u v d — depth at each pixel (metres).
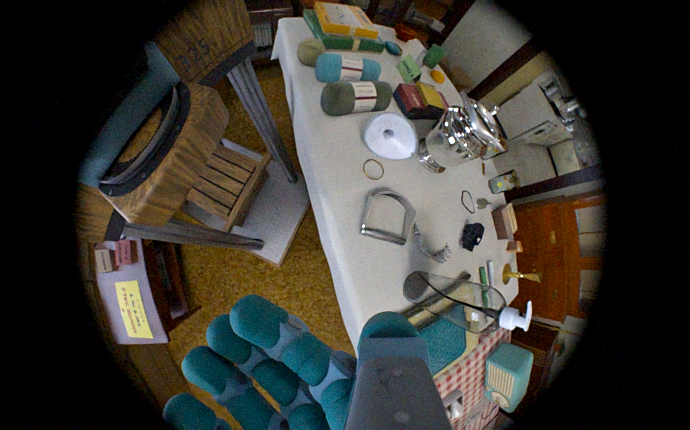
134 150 0.086
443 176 0.433
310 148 0.362
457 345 0.323
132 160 0.085
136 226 0.189
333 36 0.373
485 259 0.439
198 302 0.840
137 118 0.079
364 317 0.335
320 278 1.047
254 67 1.121
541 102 1.085
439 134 0.316
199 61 0.146
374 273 0.352
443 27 1.119
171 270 0.705
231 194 0.691
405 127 0.312
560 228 0.685
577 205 0.565
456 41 1.161
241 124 1.048
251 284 0.942
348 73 0.352
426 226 0.397
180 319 0.592
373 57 0.459
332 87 0.301
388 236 0.349
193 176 0.134
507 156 1.812
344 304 0.426
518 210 1.040
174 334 0.743
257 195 0.865
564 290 0.632
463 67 1.291
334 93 0.306
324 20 0.331
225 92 0.926
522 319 0.121
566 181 0.730
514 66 0.780
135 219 0.086
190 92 0.105
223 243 0.494
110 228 0.120
